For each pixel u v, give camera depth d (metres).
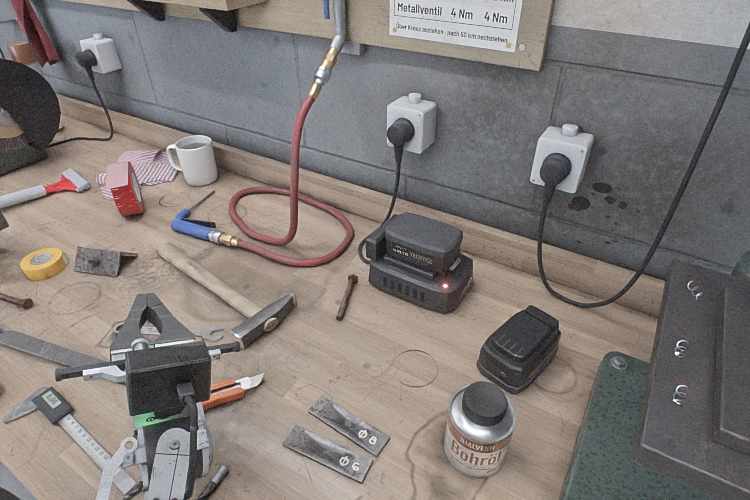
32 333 0.728
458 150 0.830
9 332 0.712
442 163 0.861
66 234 0.943
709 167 0.635
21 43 1.216
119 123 1.311
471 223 0.860
